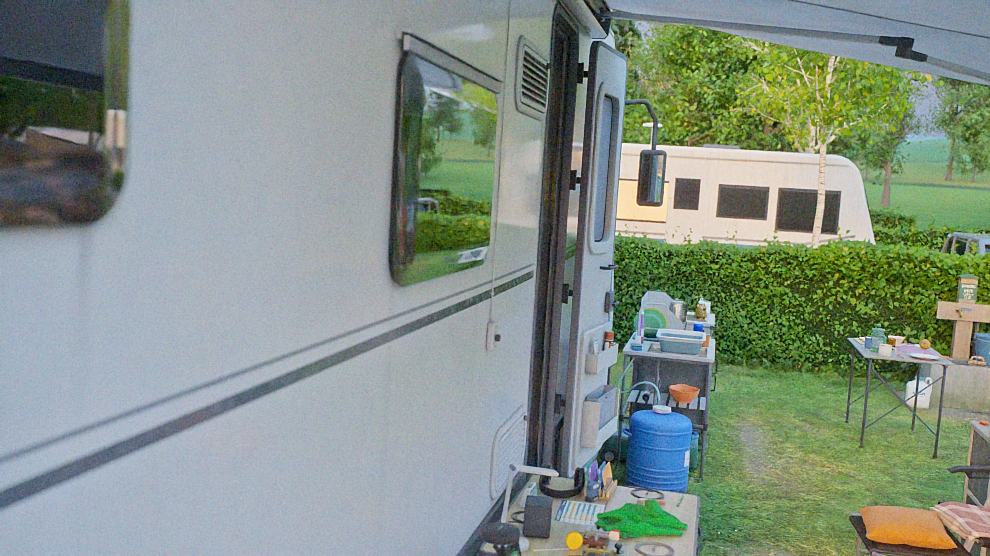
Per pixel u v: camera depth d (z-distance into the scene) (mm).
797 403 8216
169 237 1149
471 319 2639
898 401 8580
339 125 1626
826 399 8499
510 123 2913
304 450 1595
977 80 3821
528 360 3537
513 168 3008
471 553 2810
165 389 1168
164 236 1138
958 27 3030
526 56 3020
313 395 1613
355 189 1721
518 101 2944
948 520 3837
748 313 9593
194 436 1244
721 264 9610
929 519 3779
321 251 1595
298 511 1592
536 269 3525
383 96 1821
